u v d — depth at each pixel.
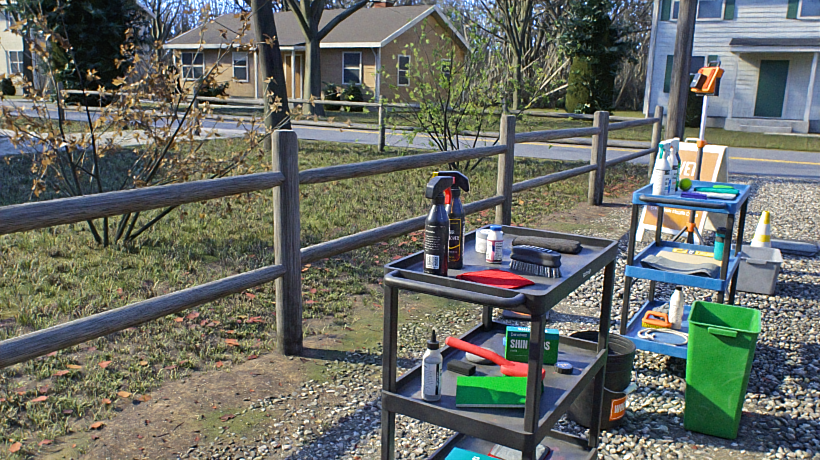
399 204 7.511
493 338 2.336
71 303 3.963
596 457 2.274
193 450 2.502
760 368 3.385
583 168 7.387
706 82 4.075
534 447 1.657
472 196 8.447
